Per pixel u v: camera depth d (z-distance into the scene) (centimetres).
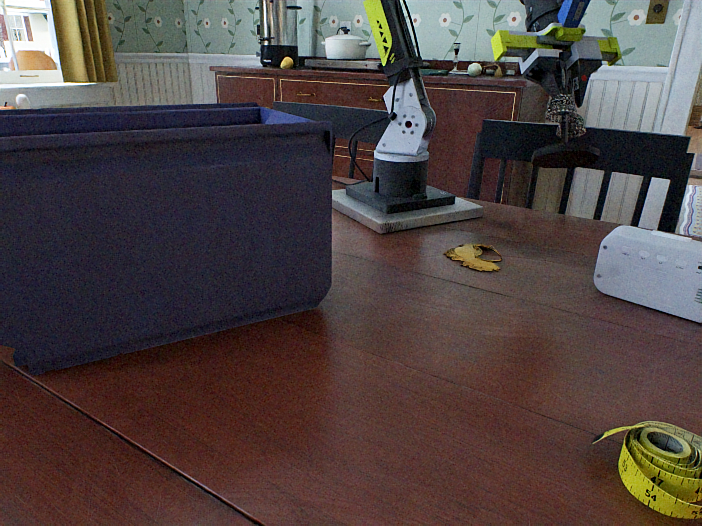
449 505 31.9
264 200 48.4
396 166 84.9
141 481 33.2
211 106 62.2
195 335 49.9
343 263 68.0
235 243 48.4
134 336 46.5
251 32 329.2
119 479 33.3
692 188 429.7
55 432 37.2
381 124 119.5
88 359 45.4
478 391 42.8
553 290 61.5
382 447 36.4
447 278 64.1
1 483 32.8
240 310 51.1
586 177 247.4
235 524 30.3
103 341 45.2
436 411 40.2
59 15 282.2
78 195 40.3
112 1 311.9
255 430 37.8
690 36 208.4
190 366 45.3
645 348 49.6
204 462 34.8
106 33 299.2
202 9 345.4
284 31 281.6
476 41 255.9
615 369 46.2
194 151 44.6
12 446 35.8
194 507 31.4
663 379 44.9
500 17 246.5
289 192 49.4
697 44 207.9
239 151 46.4
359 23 286.9
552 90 68.3
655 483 32.9
